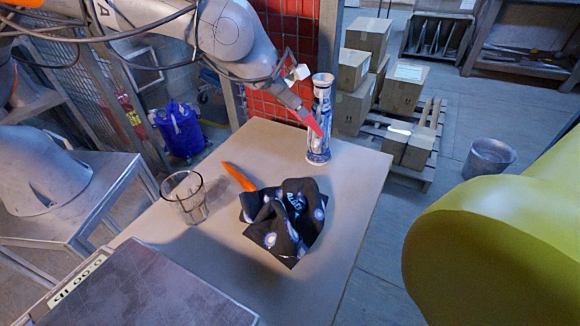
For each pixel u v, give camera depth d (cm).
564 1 231.5
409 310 127.3
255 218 54.5
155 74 263.1
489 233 15.4
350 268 50.8
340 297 47.0
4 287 142.1
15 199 74.2
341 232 56.8
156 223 60.1
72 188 81.4
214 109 273.7
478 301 17.3
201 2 41.5
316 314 45.0
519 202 16.0
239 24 43.7
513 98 270.5
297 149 78.1
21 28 36.3
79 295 40.0
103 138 221.0
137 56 232.1
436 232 18.4
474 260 16.2
